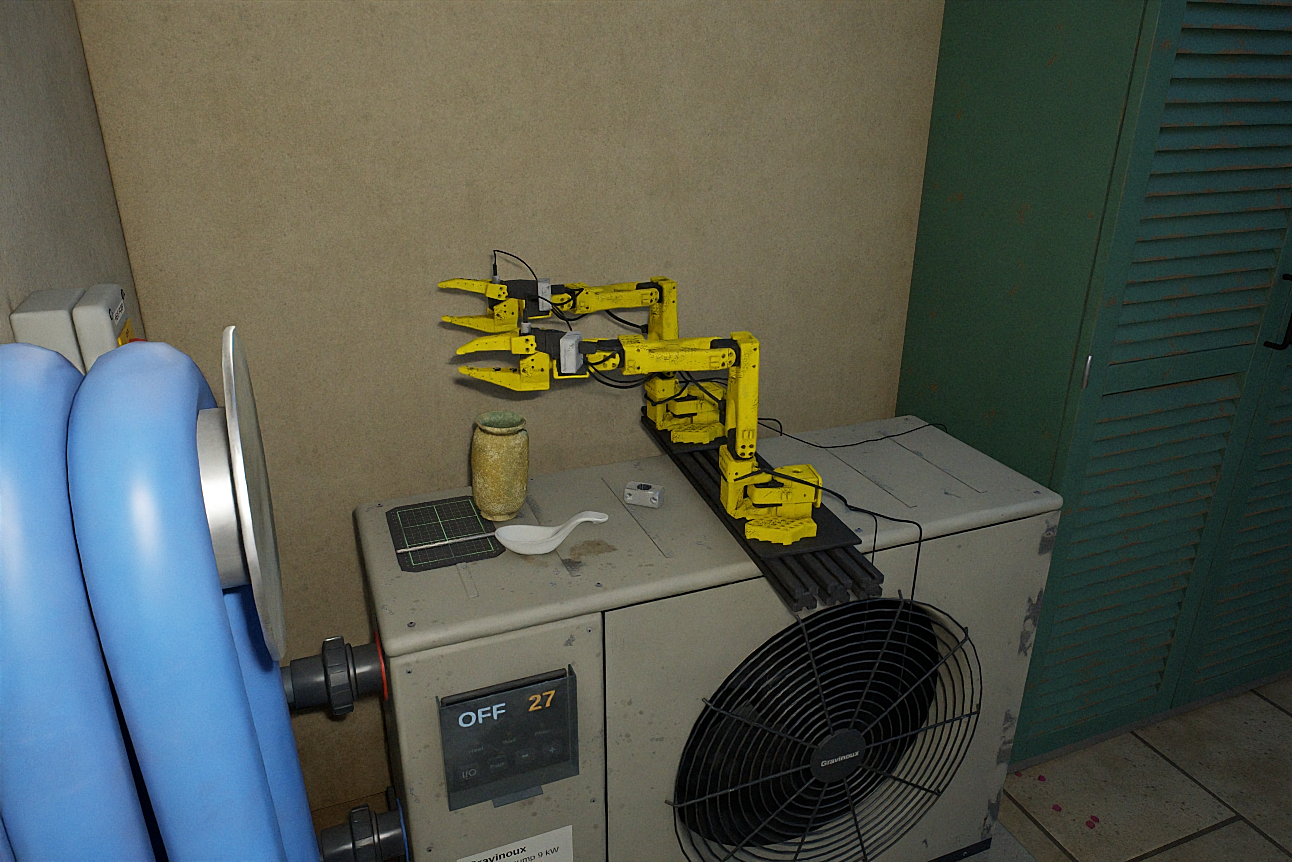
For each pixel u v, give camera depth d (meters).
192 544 0.327
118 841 0.347
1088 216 1.481
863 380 1.980
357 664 1.121
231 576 0.373
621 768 1.152
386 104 1.415
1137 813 1.842
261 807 0.372
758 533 1.085
